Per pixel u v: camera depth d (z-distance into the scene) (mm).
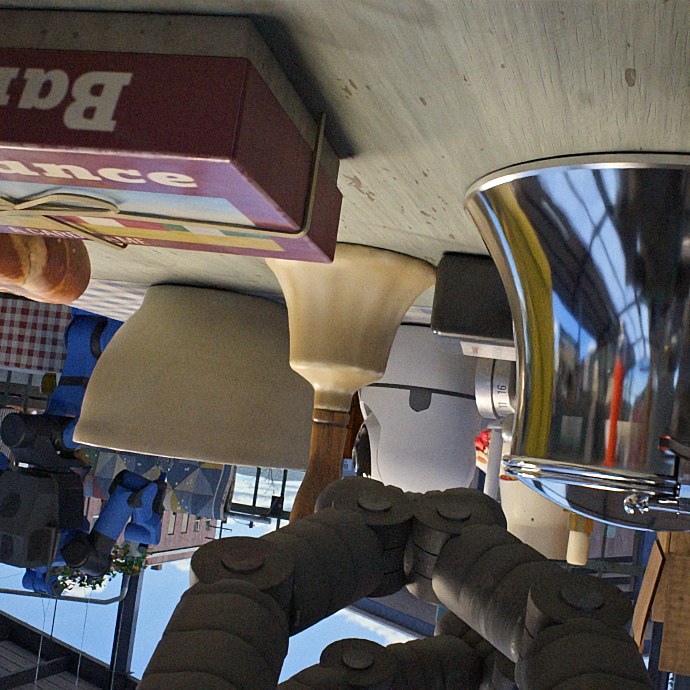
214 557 160
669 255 249
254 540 167
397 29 191
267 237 257
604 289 260
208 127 190
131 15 198
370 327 422
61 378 3253
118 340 594
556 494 278
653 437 255
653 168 241
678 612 870
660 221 247
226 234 261
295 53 210
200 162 191
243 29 193
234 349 574
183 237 273
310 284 419
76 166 207
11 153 203
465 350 427
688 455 230
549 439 272
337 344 419
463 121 239
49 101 197
